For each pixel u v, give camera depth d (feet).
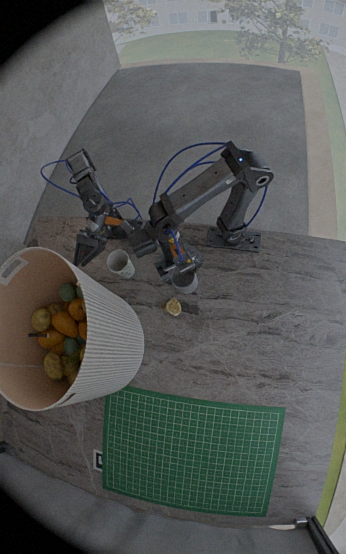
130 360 2.530
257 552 1.714
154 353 2.941
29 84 4.661
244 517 2.334
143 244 2.308
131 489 2.421
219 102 7.960
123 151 7.361
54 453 2.504
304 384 2.835
